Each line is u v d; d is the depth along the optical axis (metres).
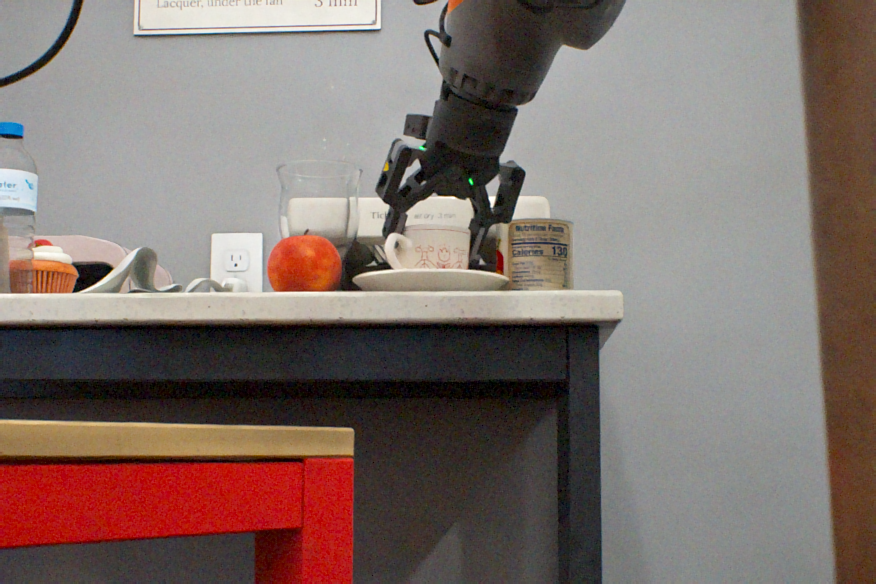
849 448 0.271
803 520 1.598
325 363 1.177
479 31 1.134
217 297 1.168
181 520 0.589
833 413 0.277
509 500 1.631
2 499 0.516
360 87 1.714
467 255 1.251
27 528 0.524
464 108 1.175
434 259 1.225
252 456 0.626
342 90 1.715
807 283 1.633
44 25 1.762
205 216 1.710
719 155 1.662
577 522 1.137
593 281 1.656
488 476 1.637
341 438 0.677
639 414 1.630
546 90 1.692
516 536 1.625
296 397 1.610
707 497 1.611
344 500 0.676
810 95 0.288
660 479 1.618
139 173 1.725
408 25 1.719
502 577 1.620
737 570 1.597
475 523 1.631
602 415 1.634
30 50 1.759
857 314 0.272
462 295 1.149
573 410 1.149
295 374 1.178
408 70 1.711
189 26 1.740
